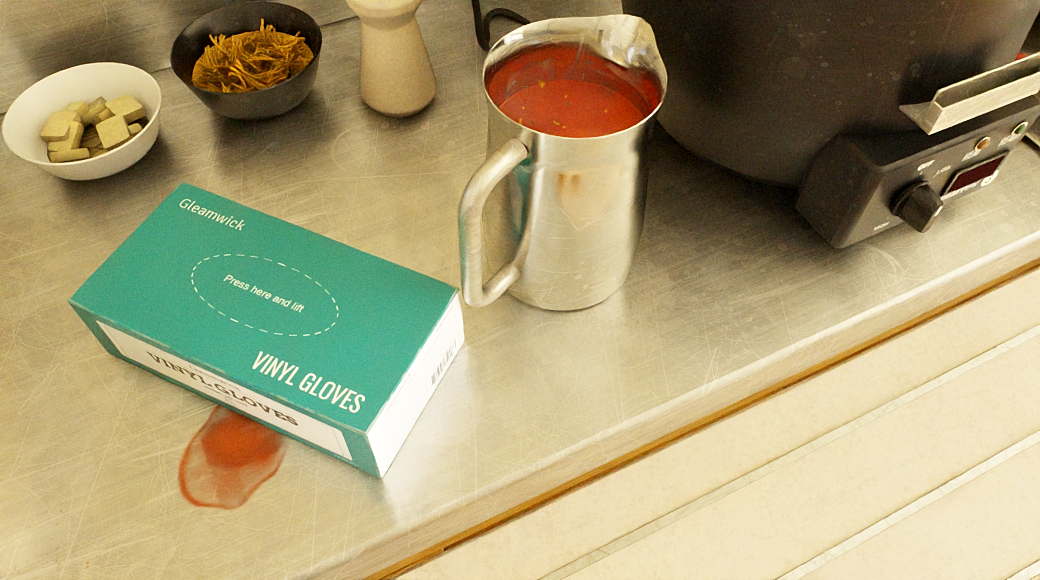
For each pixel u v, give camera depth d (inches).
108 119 26.98
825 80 21.54
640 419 22.26
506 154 18.89
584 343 23.65
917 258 25.79
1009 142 24.51
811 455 24.28
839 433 24.63
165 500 20.62
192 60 28.64
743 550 22.53
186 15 29.47
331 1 31.79
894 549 22.60
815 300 24.73
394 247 25.72
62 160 26.19
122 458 21.28
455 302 21.47
